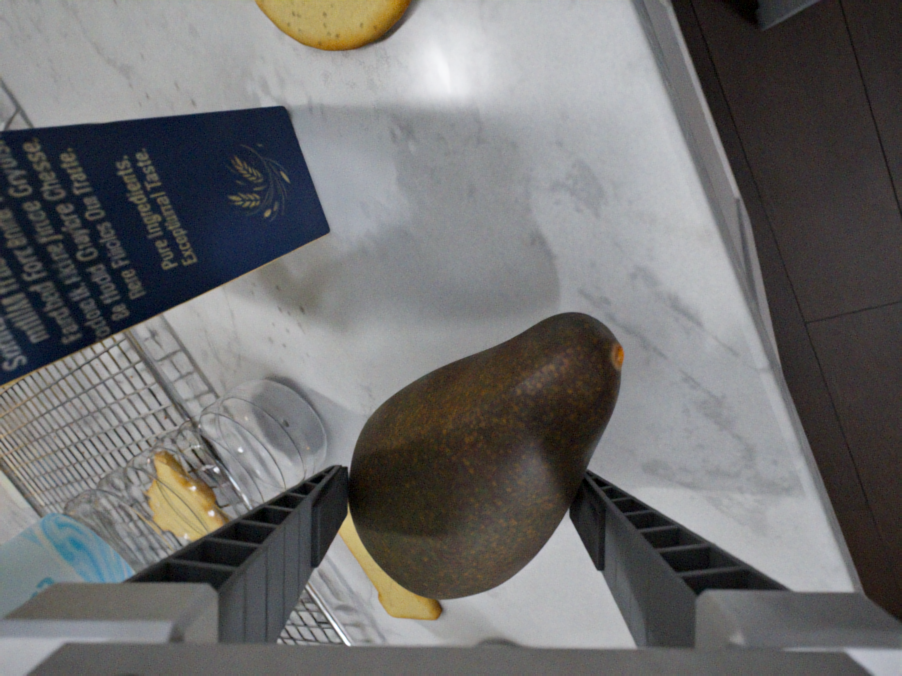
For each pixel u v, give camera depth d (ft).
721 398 0.480
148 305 0.398
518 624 0.766
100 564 0.484
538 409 0.383
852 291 3.003
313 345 0.691
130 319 0.386
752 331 0.445
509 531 0.420
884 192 2.743
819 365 3.257
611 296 0.482
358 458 0.499
